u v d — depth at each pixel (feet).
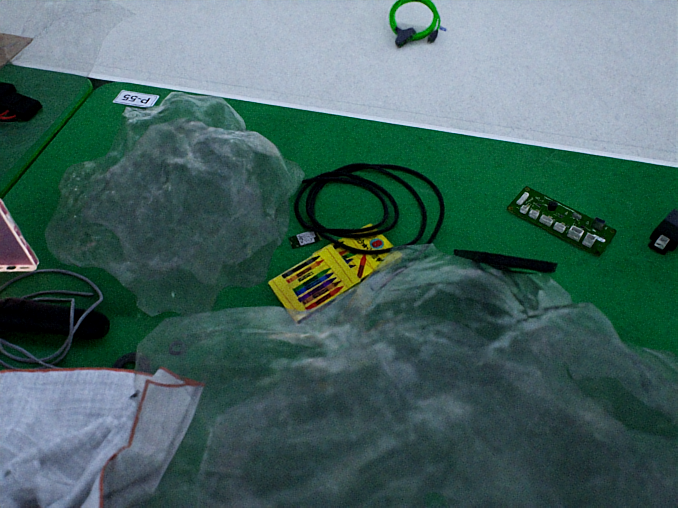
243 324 2.373
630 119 7.375
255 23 8.810
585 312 2.410
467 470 2.004
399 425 2.105
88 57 8.237
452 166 2.965
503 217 2.744
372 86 7.811
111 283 2.502
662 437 2.078
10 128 3.151
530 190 2.843
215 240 2.654
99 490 1.697
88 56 8.253
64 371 2.171
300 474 1.995
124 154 3.020
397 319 2.388
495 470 2.004
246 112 3.239
